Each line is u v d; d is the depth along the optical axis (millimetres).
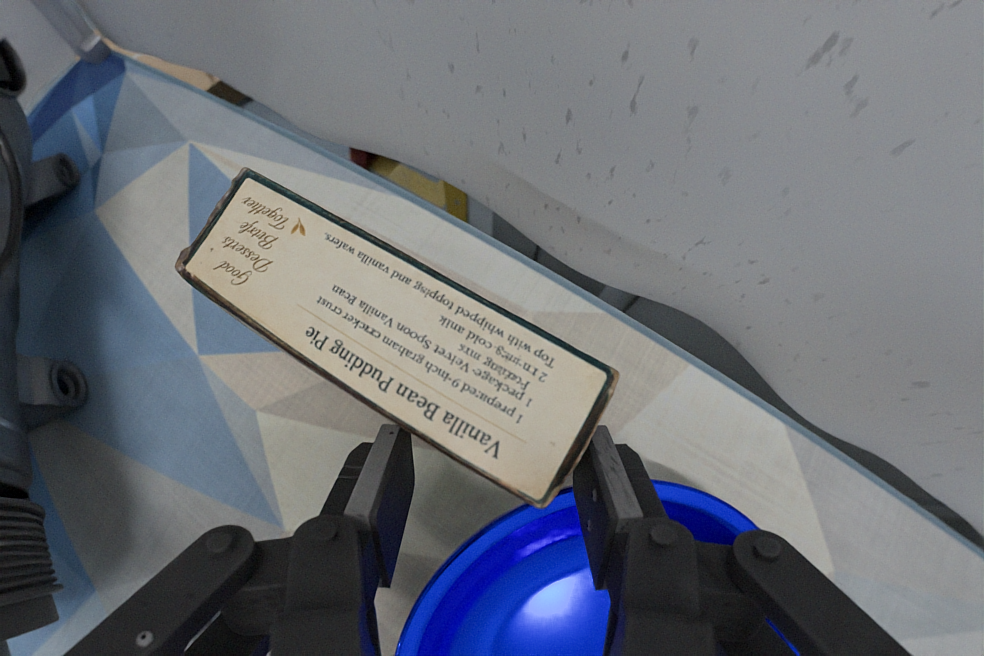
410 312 94
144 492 161
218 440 170
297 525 160
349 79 163
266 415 173
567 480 167
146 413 172
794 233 111
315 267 98
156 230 200
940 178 67
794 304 135
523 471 84
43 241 200
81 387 170
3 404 105
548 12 91
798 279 125
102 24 226
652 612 51
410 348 92
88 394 174
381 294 95
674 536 67
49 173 185
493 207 198
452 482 167
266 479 166
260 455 168
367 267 97
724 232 126
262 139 216
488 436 86
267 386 177
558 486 84
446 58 130
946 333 88
